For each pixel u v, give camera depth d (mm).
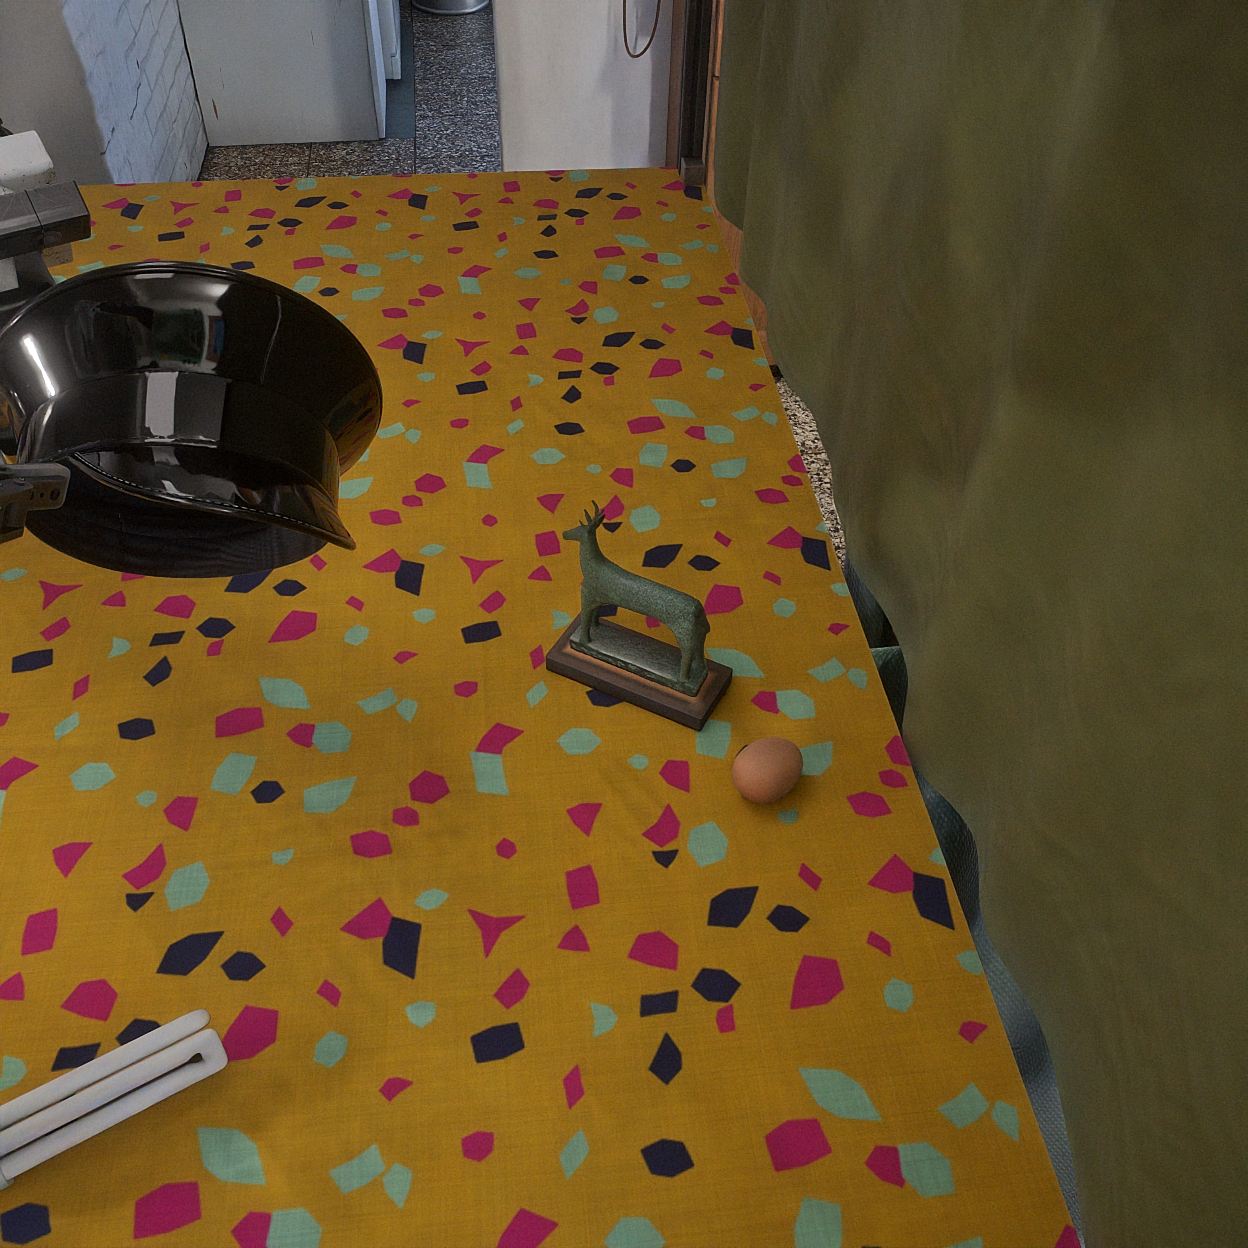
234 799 865
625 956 783
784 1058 735
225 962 773
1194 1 504
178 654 966
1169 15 517
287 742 904
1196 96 516
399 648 976
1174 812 580
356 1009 752
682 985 769
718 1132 702
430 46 4183
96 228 1472
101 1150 687
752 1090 721
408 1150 691
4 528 541
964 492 804
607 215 1522
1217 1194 527
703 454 1169
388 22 3777
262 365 676
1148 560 570
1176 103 527
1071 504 664
